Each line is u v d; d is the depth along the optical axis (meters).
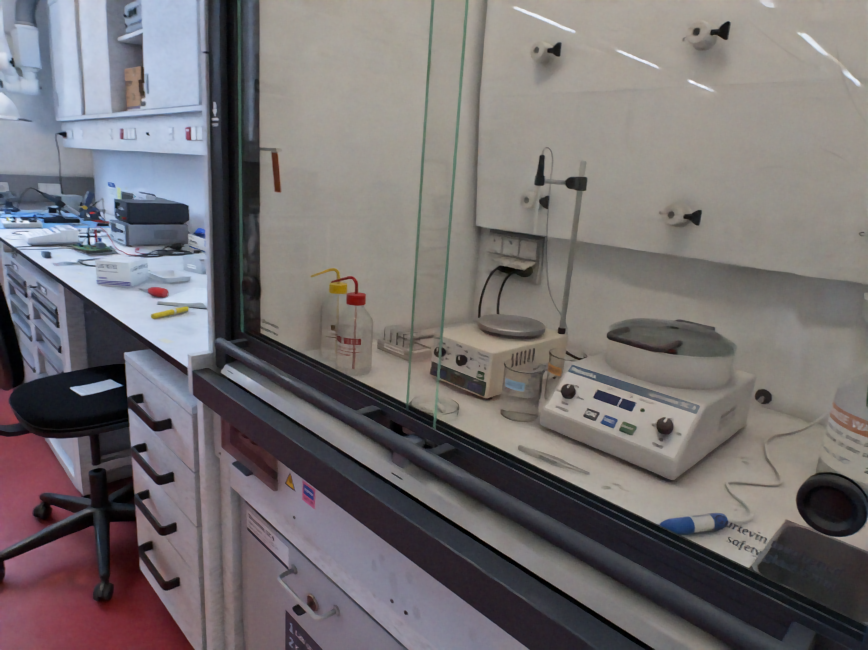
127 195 3.062
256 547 1.222
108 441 2.288
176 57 2.365
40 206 4.228
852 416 0.813
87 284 1.819
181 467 1.335
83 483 2.182
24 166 4.104
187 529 1.361
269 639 1.235
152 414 1.439
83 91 3.413
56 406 1.709
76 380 1.912
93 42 3.171
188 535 1.362
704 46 1.084
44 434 1.630
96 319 2.156
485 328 1.183
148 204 2.633
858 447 0.806
